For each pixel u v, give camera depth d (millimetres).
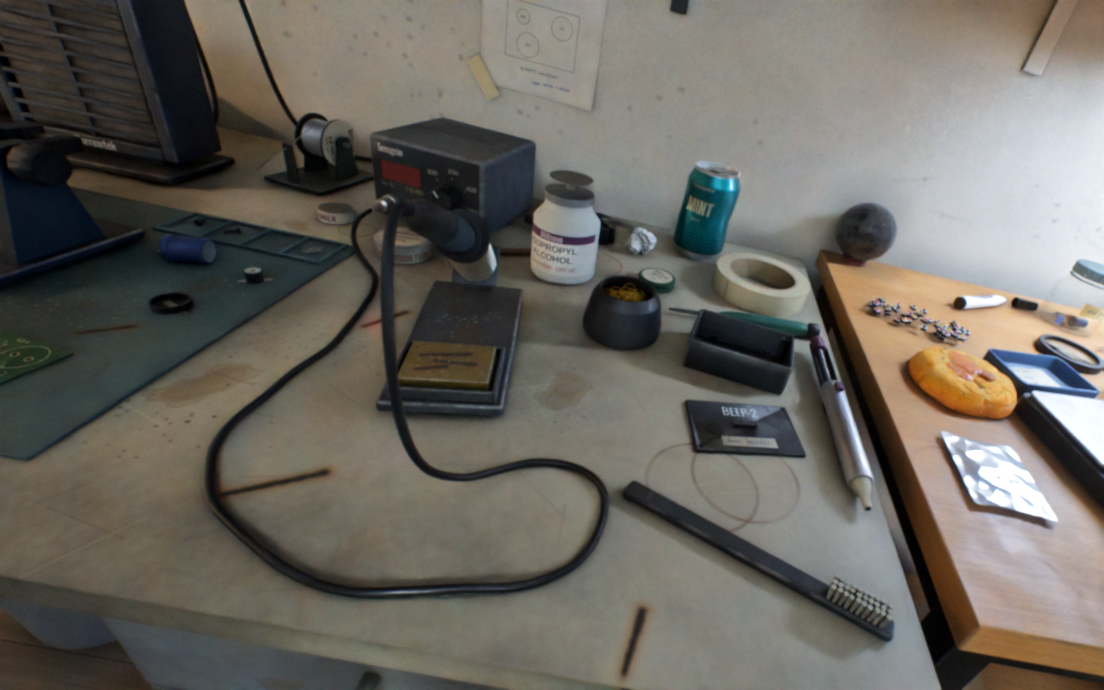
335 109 707
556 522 298
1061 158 678
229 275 425
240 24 660
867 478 362
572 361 430
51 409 287
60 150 384
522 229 631
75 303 360
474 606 250
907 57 631
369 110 705
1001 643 282
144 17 473
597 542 290
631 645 250
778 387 446
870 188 715
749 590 288
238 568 242
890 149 687
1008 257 753
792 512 342
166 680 298
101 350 330
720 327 497
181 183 546
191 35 521
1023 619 286
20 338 322
